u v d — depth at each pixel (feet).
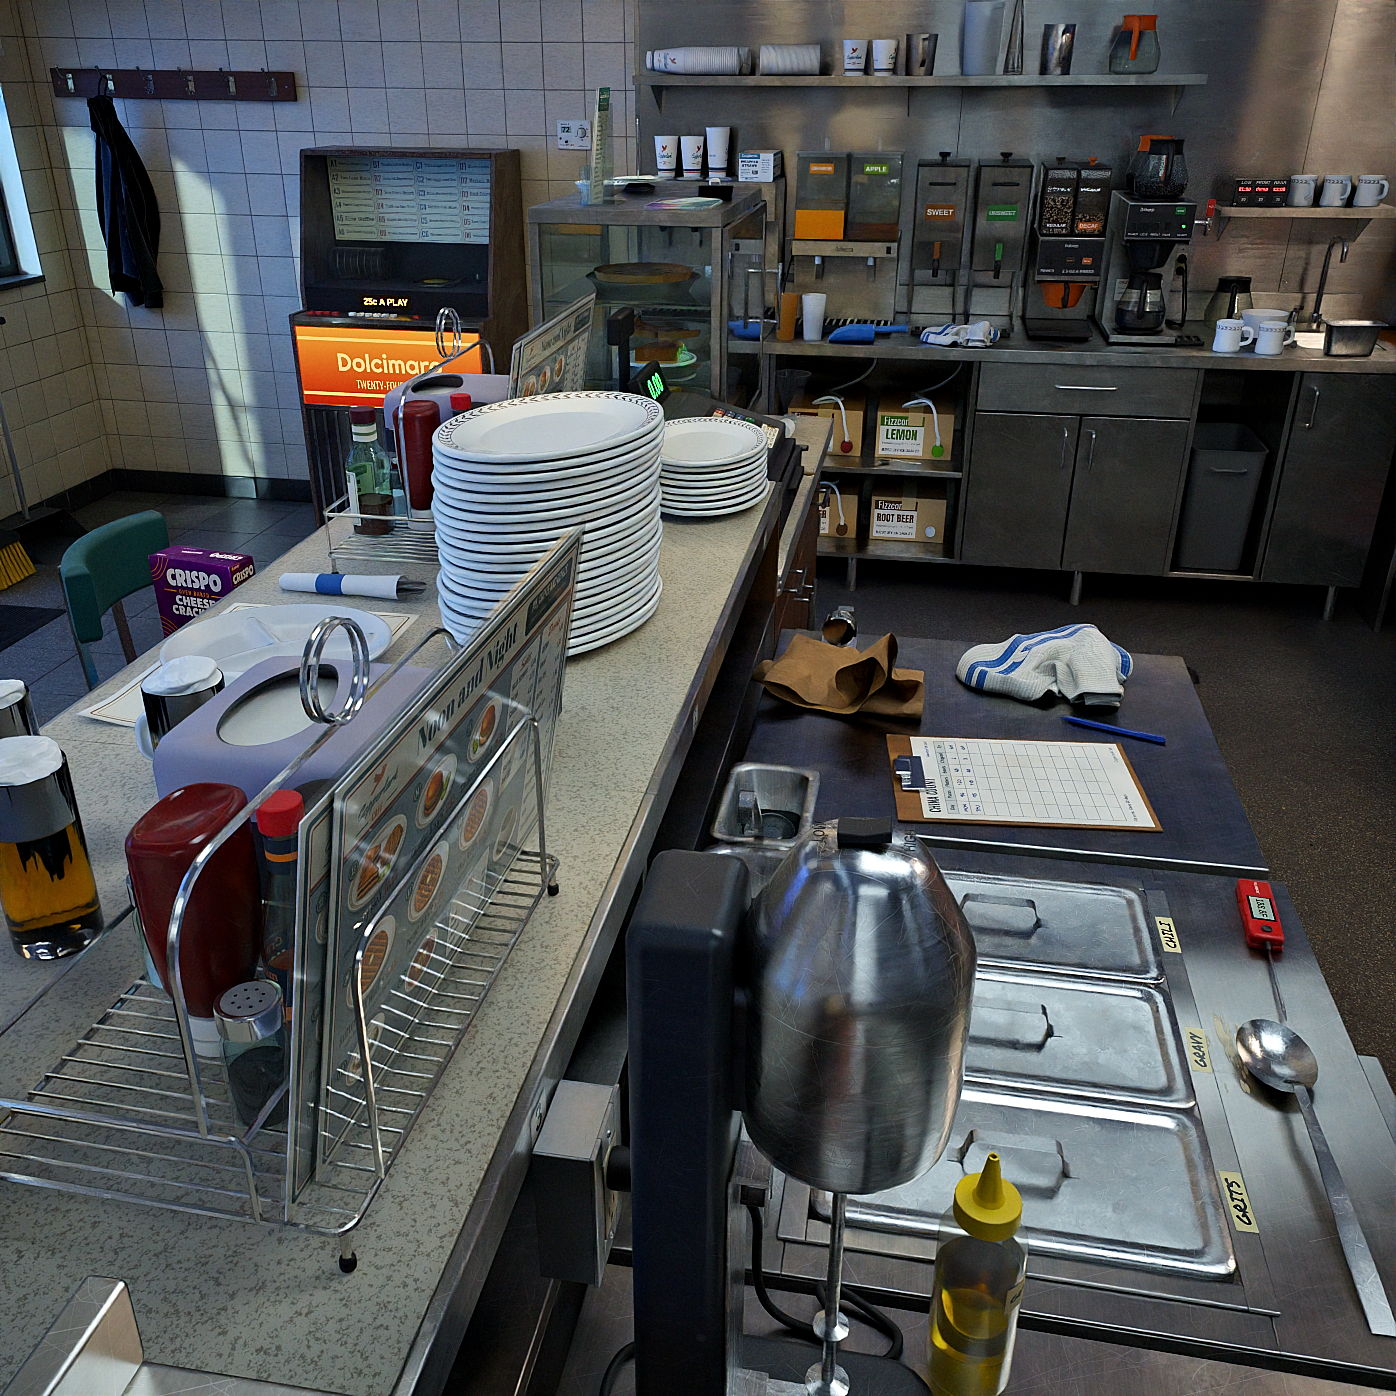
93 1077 2.916
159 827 2.594
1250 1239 3.358
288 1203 2.355
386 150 15.520
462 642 4.866
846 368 16.422
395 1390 2.230
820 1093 2.040
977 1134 3.562
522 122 16.019
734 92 15.451
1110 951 4.437
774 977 2.019
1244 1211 3.438
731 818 4.756
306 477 18.593
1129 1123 3.714
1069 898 4.721
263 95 16.340
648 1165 2.247
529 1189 3.507
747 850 4.430
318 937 2.165
